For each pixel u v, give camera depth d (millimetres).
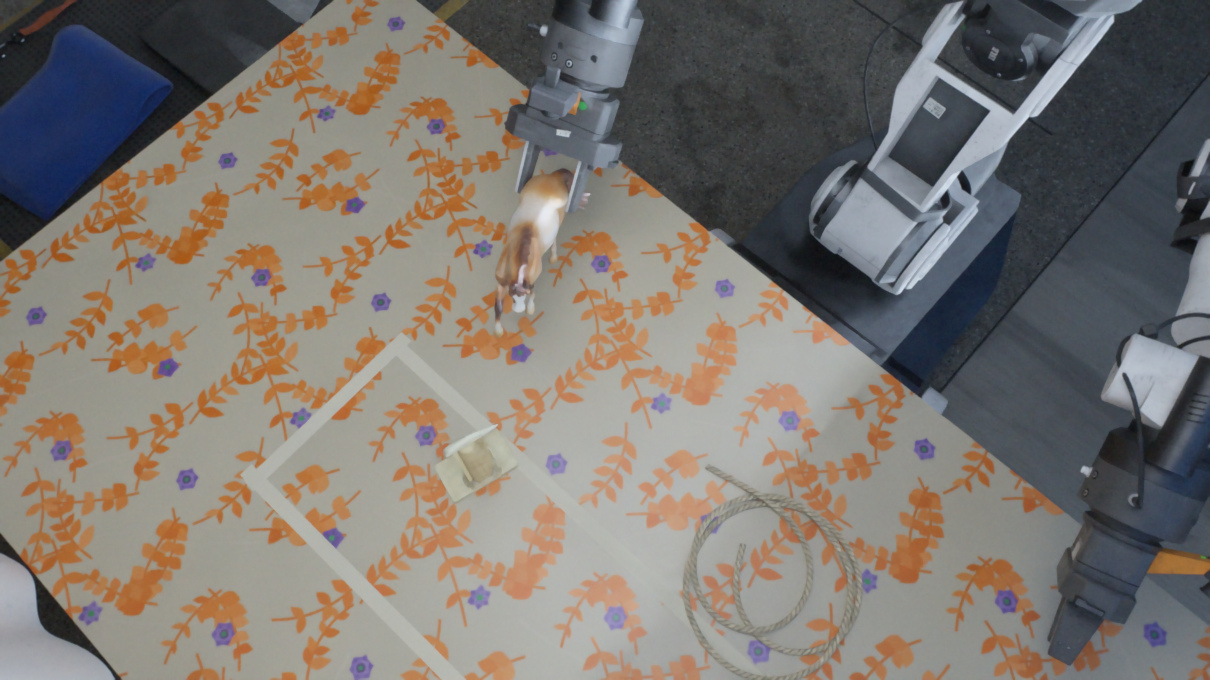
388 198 1097
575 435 989
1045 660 902
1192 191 835
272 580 937
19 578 919
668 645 910
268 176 1110
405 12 1197
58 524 960
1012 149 2024
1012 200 1786
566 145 862
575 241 1073
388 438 990
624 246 1070
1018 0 973
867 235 1256
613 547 945
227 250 1074
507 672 903
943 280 1727
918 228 1232
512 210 1089
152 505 967
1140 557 719
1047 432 1792
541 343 1028
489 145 1122
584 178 893
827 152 2027
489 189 1100
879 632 913
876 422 991
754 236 1764
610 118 862
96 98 2048
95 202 1099
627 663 905
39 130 2022
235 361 1024
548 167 1110
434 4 2172
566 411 999
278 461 982
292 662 909
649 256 1065
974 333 1869
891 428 988
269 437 992
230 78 2059
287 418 999
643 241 1072
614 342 1027
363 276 1060
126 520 961
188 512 964
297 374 1018
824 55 2121
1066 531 946
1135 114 2053
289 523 958
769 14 2165
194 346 1031
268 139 1129
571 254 1067
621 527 953
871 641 910
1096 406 1810
